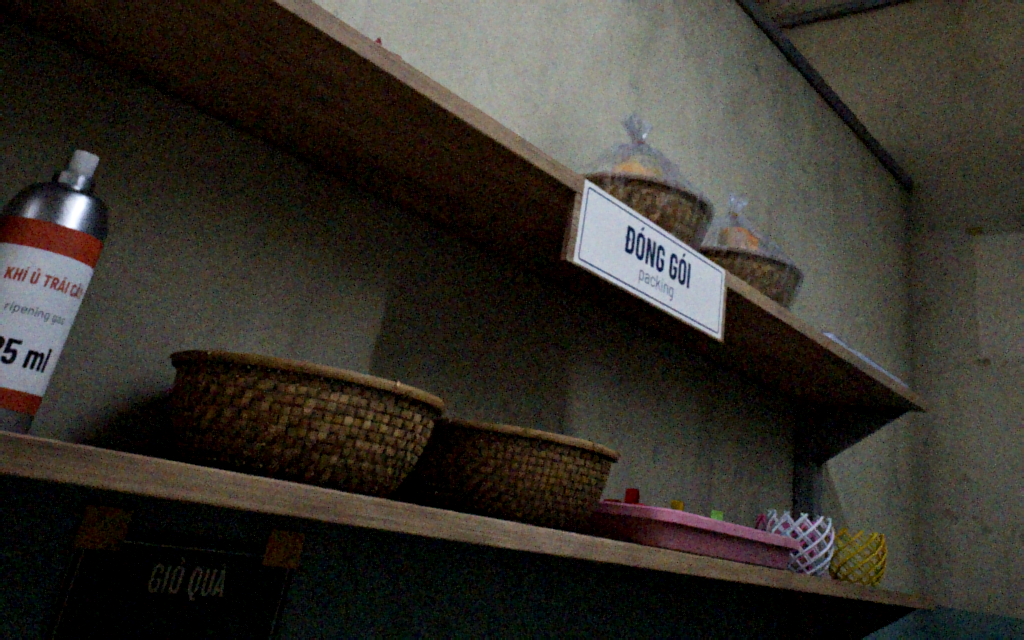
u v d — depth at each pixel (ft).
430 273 3.397
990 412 7.291
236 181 2.802
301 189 2.993
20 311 1.802
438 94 2.467
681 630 4.308
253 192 2.844
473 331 3.528
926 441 7.469
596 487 2.844
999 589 6.713
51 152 2.375
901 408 5.394
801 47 10.076
